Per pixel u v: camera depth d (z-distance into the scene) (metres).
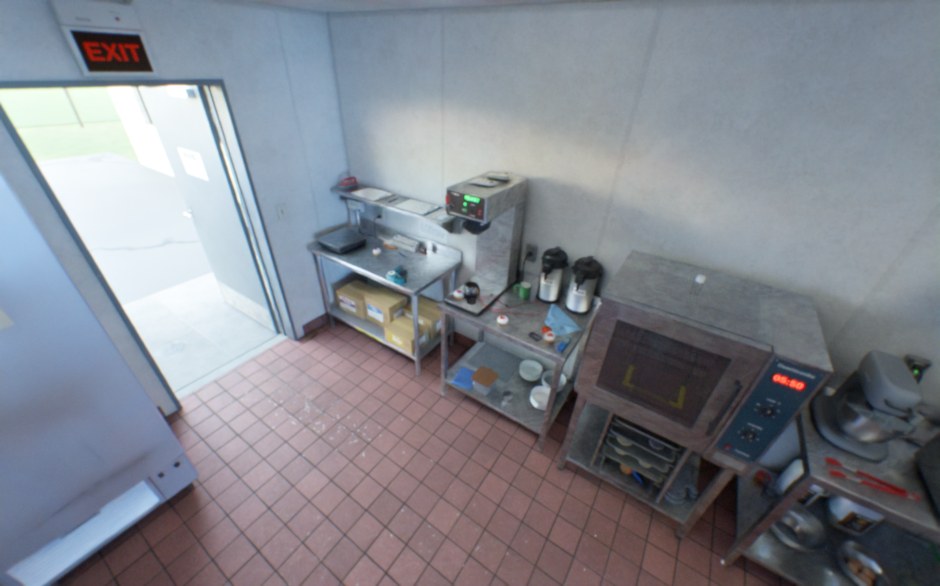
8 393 1.312
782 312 1.524
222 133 2.426
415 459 2.398
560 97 1.983
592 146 2.001
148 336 3.322
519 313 2.304
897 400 1.386
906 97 1.328
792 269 1.742
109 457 1.653
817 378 1.262
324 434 2.531
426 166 2.709
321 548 1.945
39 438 1.426
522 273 2.474
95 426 1.568
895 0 1.251
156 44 1.927
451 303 2.341
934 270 1.480
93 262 1.996
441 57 2.264
